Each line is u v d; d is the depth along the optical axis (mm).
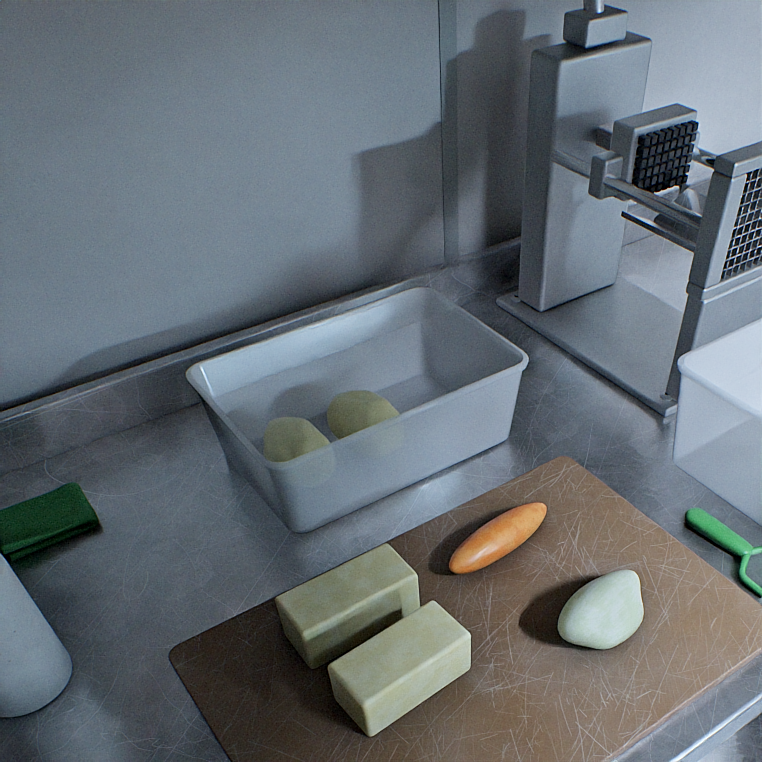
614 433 860
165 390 857
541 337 988
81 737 605
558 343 971
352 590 623
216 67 723
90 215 737
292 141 807
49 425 804
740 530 760
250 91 753
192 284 837
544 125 848
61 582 711
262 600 698
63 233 733
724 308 811
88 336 806
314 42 760
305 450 755
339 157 847
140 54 682
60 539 742
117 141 713
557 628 663
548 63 804
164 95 712
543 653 646
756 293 830
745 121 1196
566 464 806
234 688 621
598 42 810
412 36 813
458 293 1021
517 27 877
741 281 799
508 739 592
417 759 581
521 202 1034
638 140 792
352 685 566
